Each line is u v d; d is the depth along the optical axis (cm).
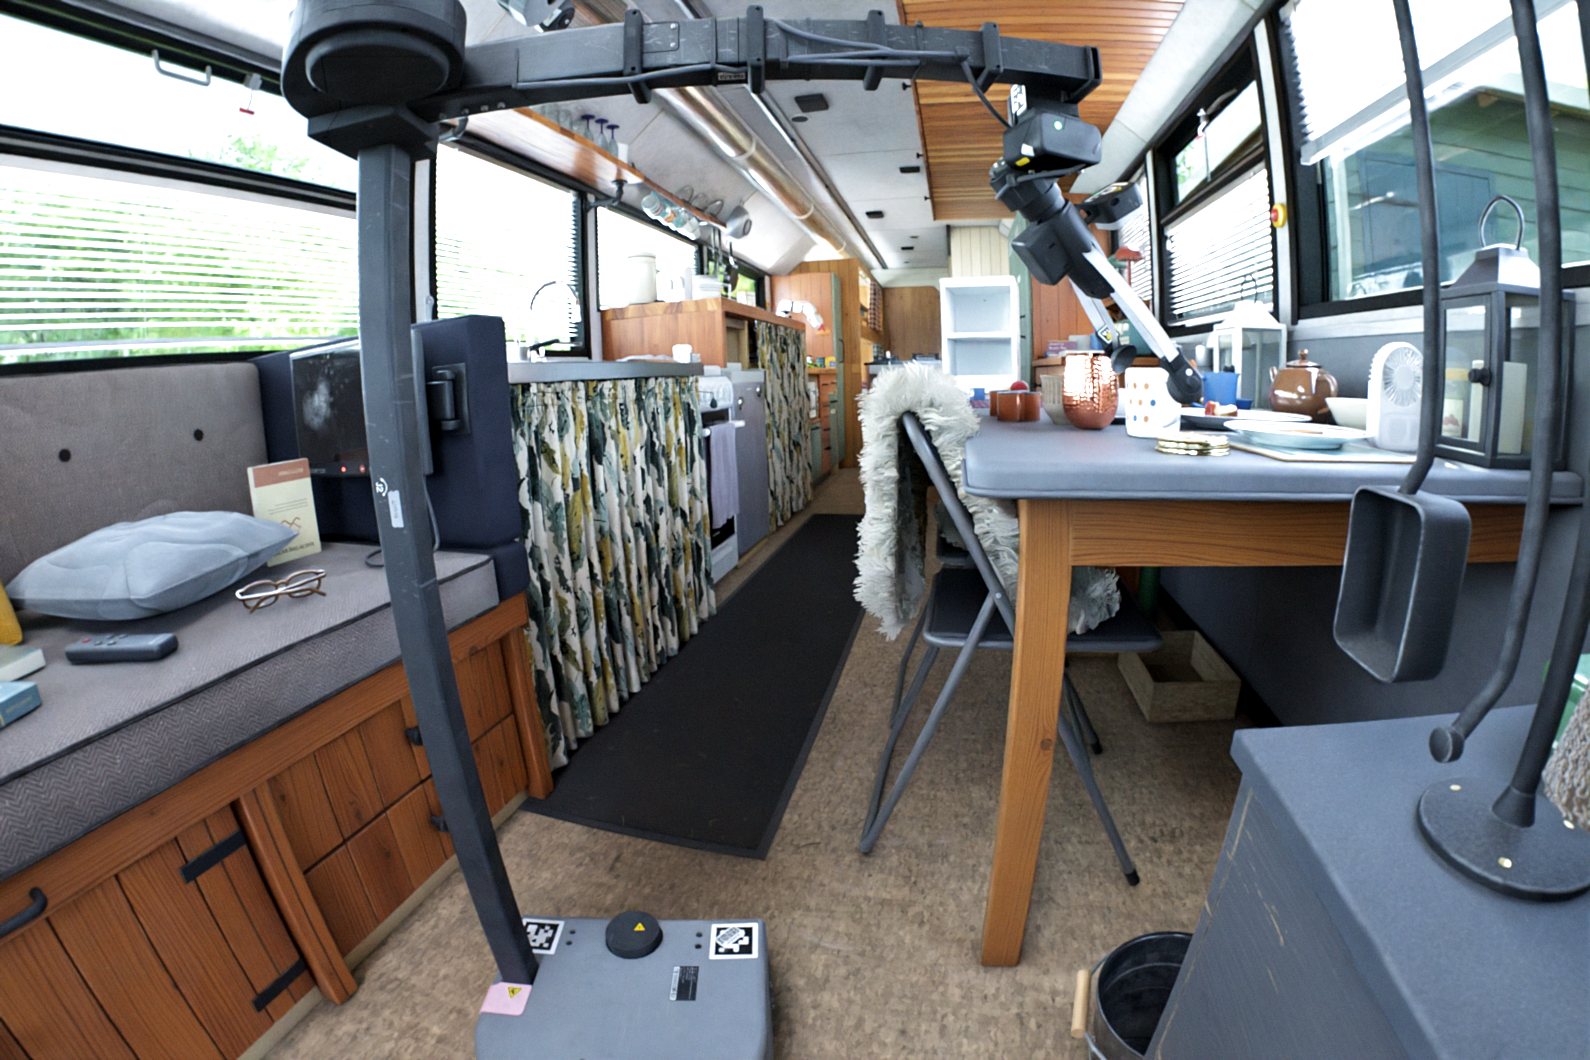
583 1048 53.8
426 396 100.1
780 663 191.2
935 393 87.0
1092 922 85.7
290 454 115.9
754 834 114.1
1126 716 147.5
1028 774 73.3
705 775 134.0
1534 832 17.8
